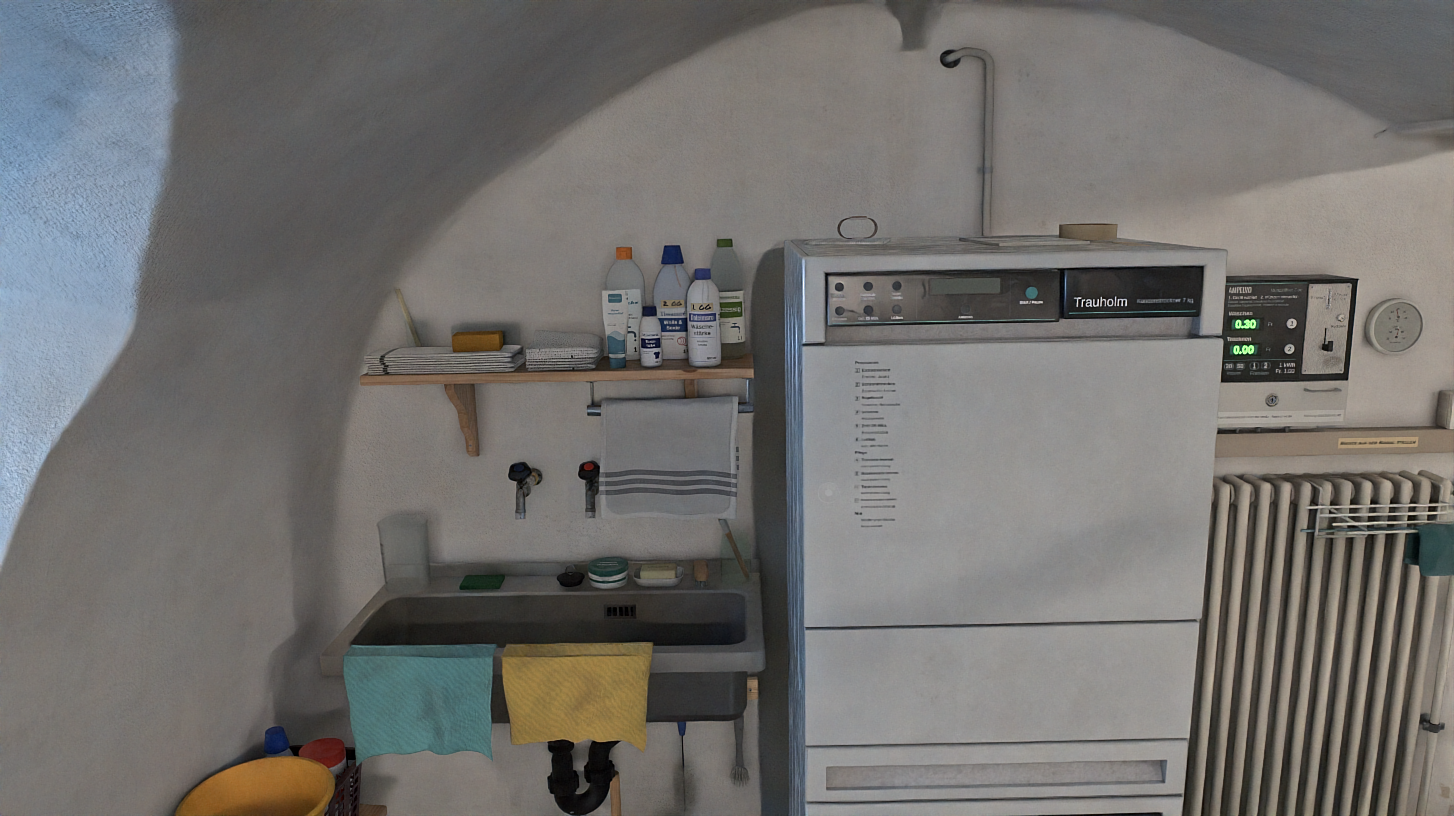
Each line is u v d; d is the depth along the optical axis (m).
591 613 2.355
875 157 2.260
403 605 2.357
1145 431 1.457
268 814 1.957
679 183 2.279
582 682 2.029
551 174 2.277
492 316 2.343
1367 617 2.313
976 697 1.548
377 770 2.583
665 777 2.575
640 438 2.175
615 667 2.024
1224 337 2.202
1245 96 2.220
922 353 1.439
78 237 1.266
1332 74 2.069
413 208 2.009
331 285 1.983
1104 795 1.578
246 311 1.713
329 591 2.427
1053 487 1.475
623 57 1.896
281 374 1.990
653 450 2.176
